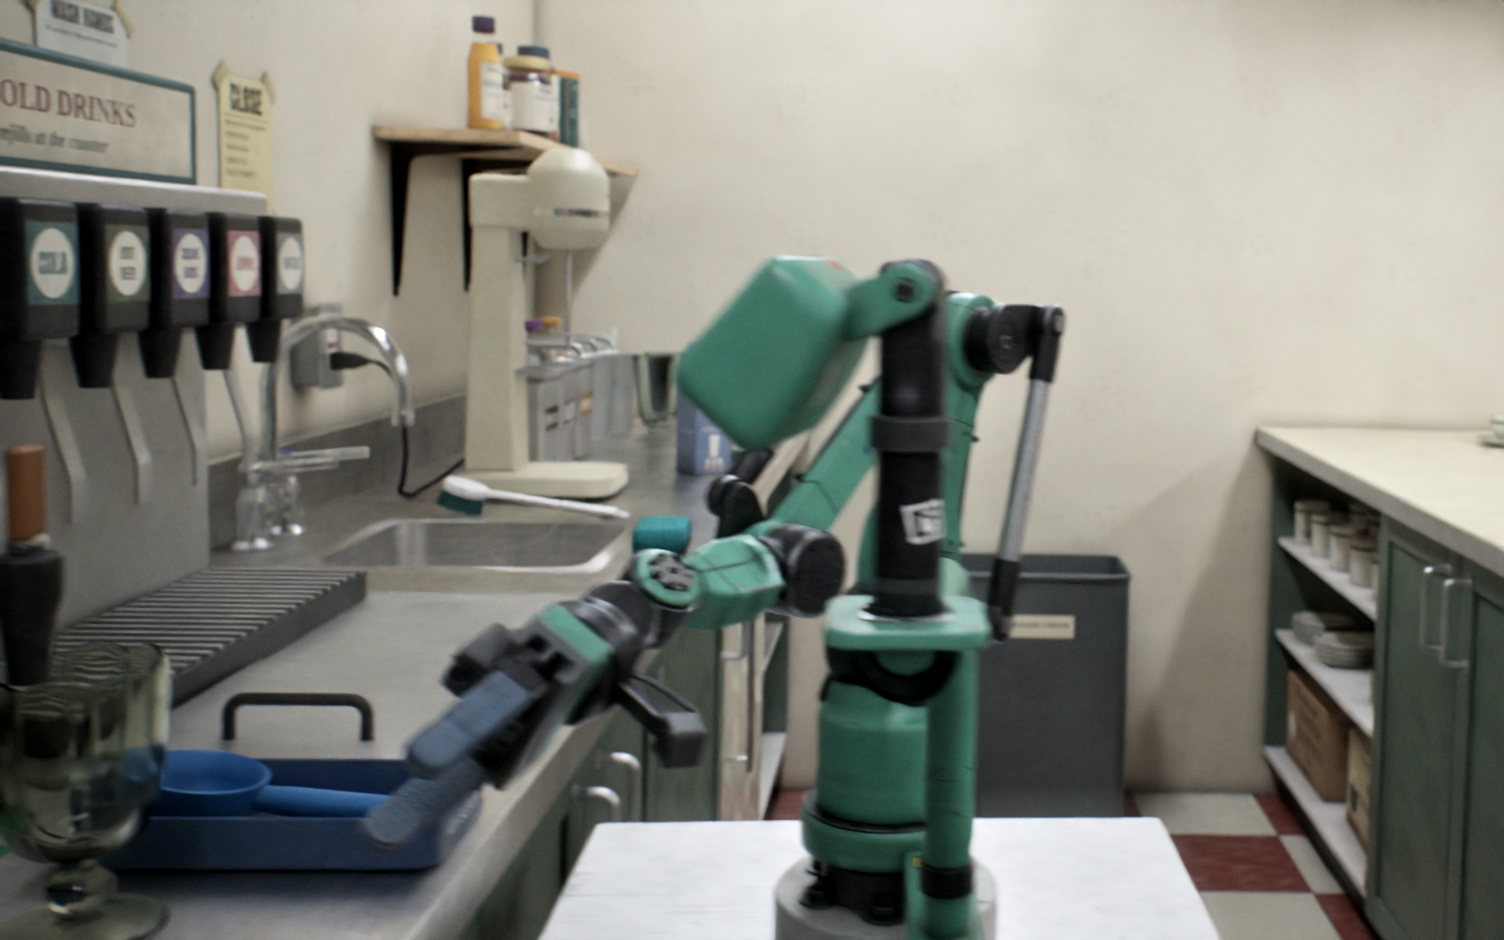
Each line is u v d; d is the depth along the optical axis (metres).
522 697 0.626
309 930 0.831
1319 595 3.579
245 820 0.901
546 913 1.234
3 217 1.040
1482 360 3.580
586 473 2.310
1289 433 3.422
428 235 2.725
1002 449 3.542
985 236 3.499
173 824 0.899
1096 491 3.561
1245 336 3.548
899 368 0.565
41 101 1.260
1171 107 3.496
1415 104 3.524
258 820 0.901
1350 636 3.340
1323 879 3.139
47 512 1.272
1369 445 3.224
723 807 2.318
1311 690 3.391
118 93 1.377
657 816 1.705
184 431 1.502
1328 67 3.507
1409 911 2.497
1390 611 2.619
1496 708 2.137
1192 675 3.608
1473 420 3.591
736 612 0.793
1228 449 3.568
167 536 1.473
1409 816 2.504
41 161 1.262
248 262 1.385
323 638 1.402
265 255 1.440
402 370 1.911
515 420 2.309
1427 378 3.577
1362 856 2.945
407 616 1.493
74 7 1.595
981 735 3.308
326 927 0.835
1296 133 3.516
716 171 3.458
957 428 0.938
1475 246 3.558
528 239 3.391
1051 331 0.953
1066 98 3.483
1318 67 3.506
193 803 0.920
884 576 0.571
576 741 1.207
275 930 0.830
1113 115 3.491
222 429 1.951
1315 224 3.535
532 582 1.715
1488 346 3.578
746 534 0.840
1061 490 3.557
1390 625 2.618
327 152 2.268
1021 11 3.462
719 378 0.539
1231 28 3.489
